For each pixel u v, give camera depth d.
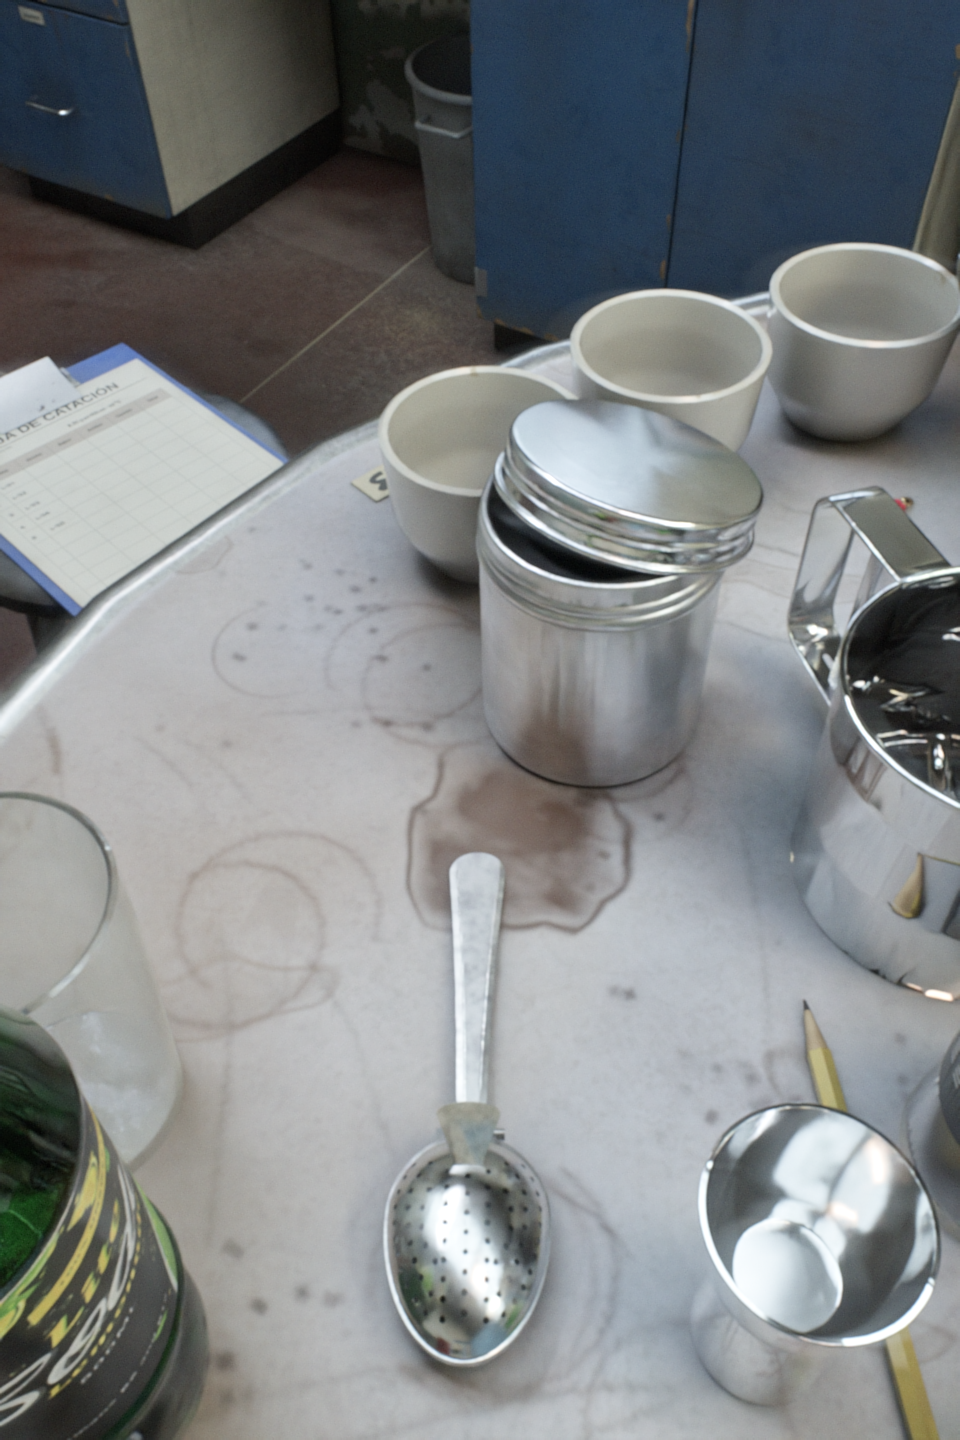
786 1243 0.301
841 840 0.377
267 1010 0.393
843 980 0.397
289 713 0.476
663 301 0.555
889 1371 0.323
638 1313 0.333
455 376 0.516
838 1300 0.292
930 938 0.371
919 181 1.611
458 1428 0.316
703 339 0.562
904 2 1.487
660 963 0.402
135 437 1.053
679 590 0.381
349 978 0.400
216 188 2.479
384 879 0.425
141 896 0.422
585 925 0.410
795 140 1.659
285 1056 0.383
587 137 1.814
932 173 1.609
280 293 2.387
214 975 0.402
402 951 0.406
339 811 0.444
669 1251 0.343
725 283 1.852
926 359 0.534
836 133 1.625
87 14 2.177
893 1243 0.281
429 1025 0.389
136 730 0.472
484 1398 0.320
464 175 2.217
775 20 1.574
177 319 2.332
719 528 0.371
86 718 0.476
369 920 0.414
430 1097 0.373
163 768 0.459
